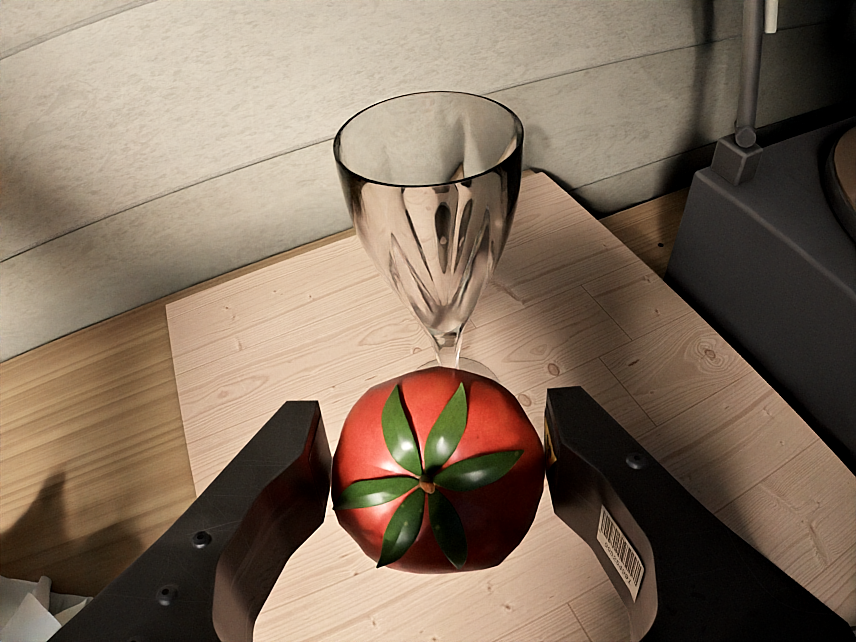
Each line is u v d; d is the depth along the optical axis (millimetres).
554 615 250
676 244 466
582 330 372
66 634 81
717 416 316
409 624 253
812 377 367
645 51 502
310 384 360
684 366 344
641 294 390
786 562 251
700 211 423
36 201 354
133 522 302
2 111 303
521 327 379
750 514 272
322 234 491
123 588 91
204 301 423
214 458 326
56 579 275
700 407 322
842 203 350
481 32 422
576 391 136
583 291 397
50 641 80
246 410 349
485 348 369
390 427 129
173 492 315
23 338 418
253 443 127
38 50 291
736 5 506
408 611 258
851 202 342
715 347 352
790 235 354
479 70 445
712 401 324
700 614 81
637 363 349
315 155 436
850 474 278
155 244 424
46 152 336
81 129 338
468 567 129
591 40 469
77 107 327
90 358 396
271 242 473
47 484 321
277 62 372
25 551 287
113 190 378
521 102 485
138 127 357
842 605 230
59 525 300
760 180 399
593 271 410
